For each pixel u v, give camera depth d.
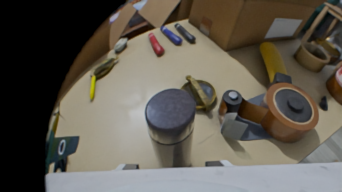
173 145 0.174
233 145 0.333
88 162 0.234
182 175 0.066
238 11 0.296
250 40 0.422
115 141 0.266
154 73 0.332
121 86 0.298
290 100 0.329
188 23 0.423
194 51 0.384
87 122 0.250
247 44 0.433
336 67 1.729
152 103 0.152
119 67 0.308
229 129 0.334
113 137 0.266
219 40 0.395
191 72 0.359
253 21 0.350
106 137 0.261
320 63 0.454
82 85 0.257
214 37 0.399
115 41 0.344
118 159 0.260
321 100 0.450
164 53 0.357
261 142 0.352
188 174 0.068
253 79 0.401
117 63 0.309
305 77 0.464
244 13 0.306
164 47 0.364
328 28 1.734
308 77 0.469
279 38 0.488
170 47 0.369
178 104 0.159
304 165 0.093
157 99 0.154
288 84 0.355
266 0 0.289
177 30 0.399
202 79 0.361
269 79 0.417
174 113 0.155
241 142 0.340
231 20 0.326
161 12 0.404
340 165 0.099
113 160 0.256
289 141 0.360
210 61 0.385
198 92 0.318
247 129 0.350
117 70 0.305
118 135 0.271
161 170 0.069
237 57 0.414
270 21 0.381
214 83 0.366
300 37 1.935
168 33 0.366
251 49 0.442
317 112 0.353
